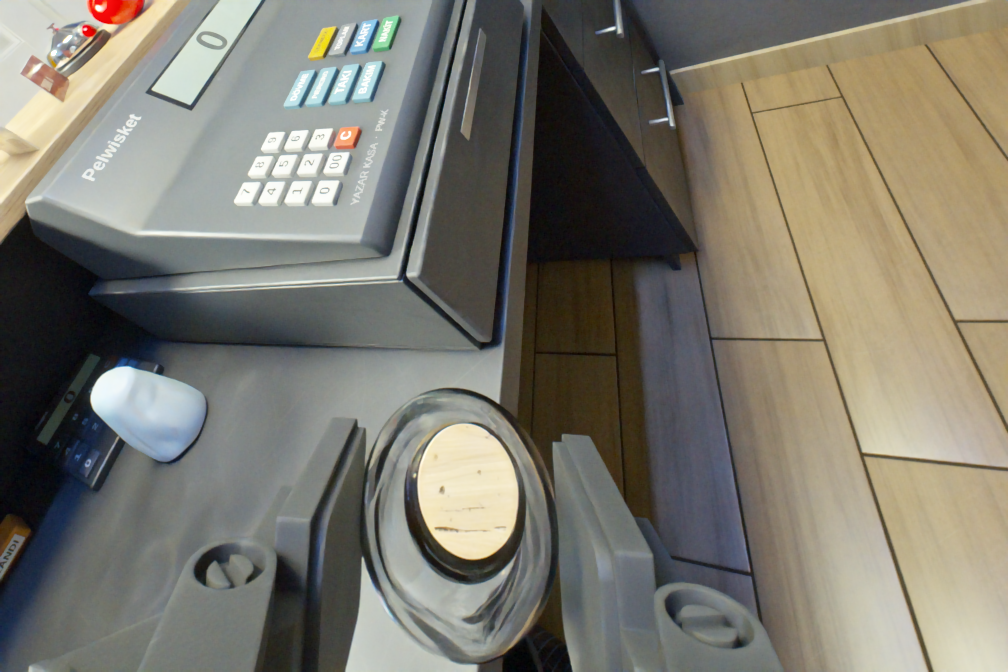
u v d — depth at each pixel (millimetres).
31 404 590
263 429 428
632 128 888
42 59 1727
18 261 621
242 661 57
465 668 263
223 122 491
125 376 443
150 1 765
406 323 368
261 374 469
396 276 326
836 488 732
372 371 410
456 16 507
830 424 779
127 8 708
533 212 1038
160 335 559
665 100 1008
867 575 668
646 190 911
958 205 873
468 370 368
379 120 411
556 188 970
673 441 865
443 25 495
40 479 534
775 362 863
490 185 424
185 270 446
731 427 837
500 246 407
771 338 889
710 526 774
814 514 727
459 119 418
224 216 397
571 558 90
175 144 484
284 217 373
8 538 474
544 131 879
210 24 587
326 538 77
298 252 366
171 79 527
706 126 1227
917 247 866
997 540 634
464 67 453
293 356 463
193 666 56
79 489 494
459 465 83
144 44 616
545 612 807
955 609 617
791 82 1187
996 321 760
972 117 949
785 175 1056
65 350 630
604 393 966
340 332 413
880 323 825
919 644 614
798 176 1041
